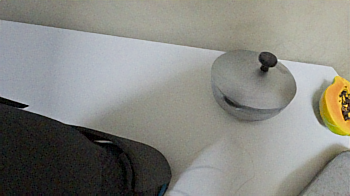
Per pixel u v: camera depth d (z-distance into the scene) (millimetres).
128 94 104
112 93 99
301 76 260
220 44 190
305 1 176
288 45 246
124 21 127
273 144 139
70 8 107
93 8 112
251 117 106
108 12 118
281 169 127
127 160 52
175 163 93
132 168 51
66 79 91
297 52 276
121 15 123
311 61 333
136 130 93
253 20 175
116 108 95
